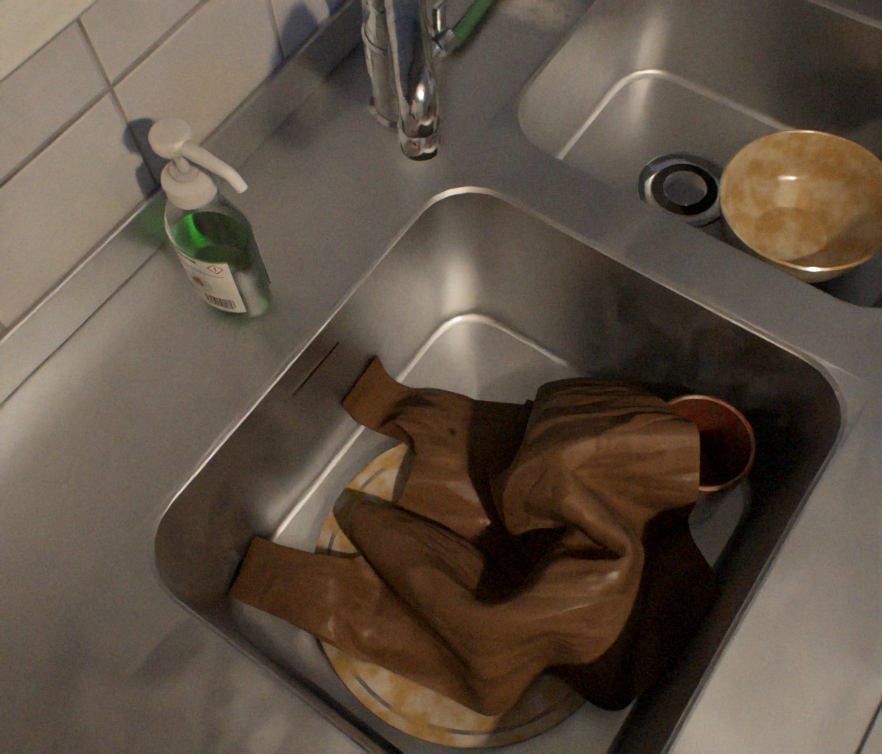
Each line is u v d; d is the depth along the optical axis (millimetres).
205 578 751
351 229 767
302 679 777
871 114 905
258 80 768
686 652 716
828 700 597
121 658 621
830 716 593
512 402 884
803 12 874
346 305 744
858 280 884
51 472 680
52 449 688
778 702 597
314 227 769
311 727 598
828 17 865
